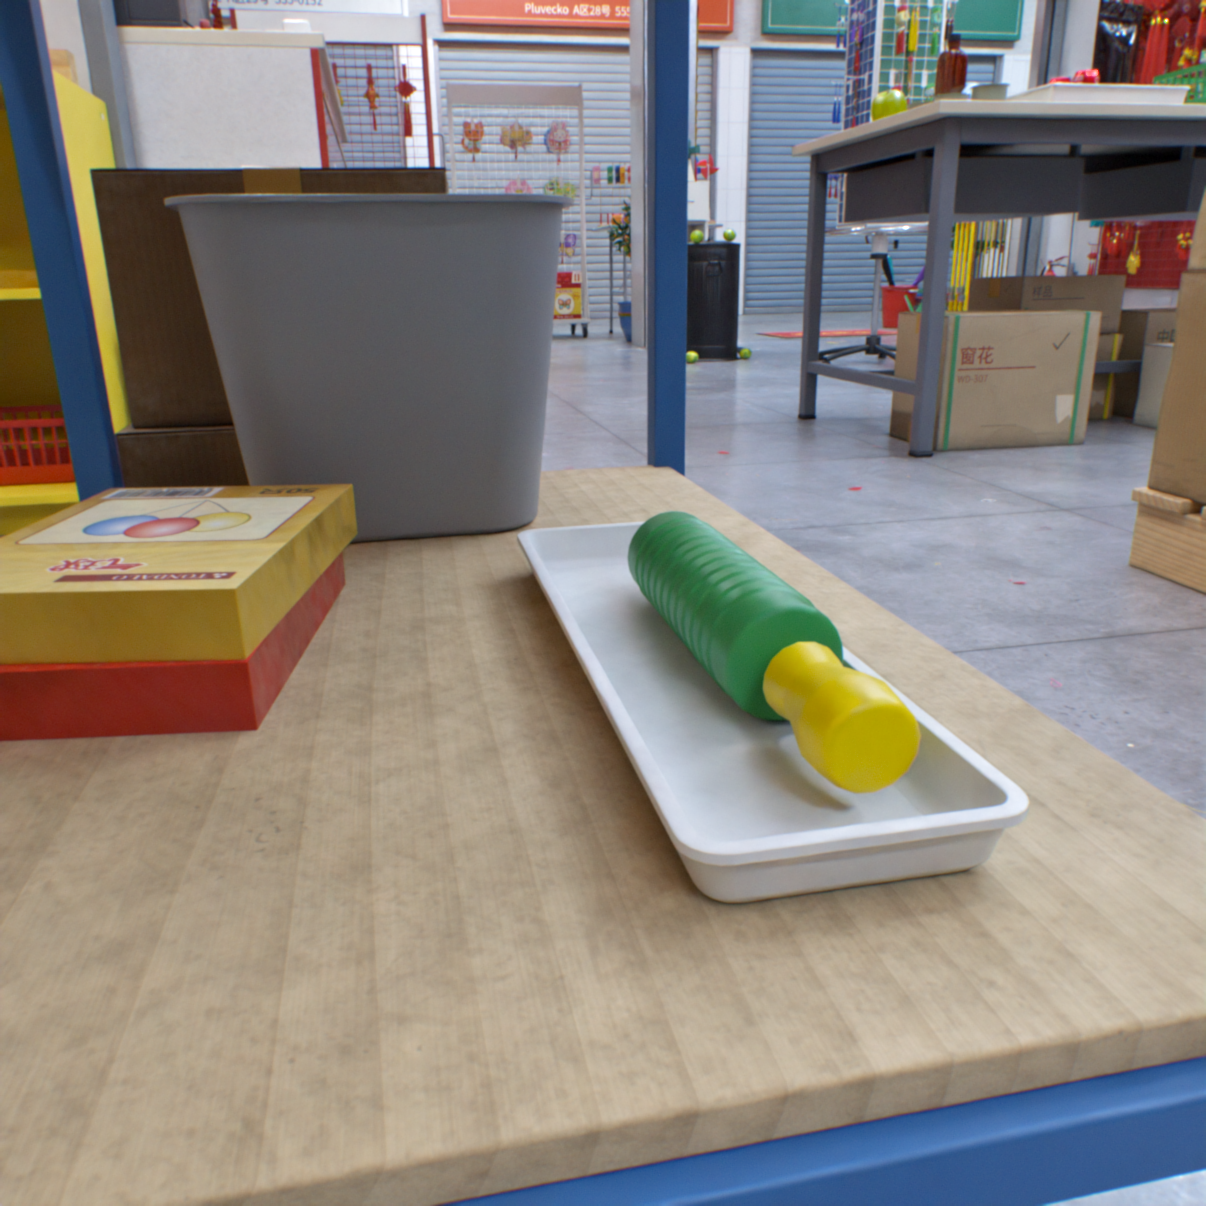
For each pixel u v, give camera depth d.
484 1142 0.208
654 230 0.860
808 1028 0.237
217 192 0.854
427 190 0.876
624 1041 0.234
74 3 1.870
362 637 0.501
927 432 2.332
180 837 0.324
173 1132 0.211
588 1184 0.215
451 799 0.344
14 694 0.387
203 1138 0.210
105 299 1.813
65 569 0.411
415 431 0.653
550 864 0.305
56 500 1.739
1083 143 2.203
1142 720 0.976
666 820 0.282
